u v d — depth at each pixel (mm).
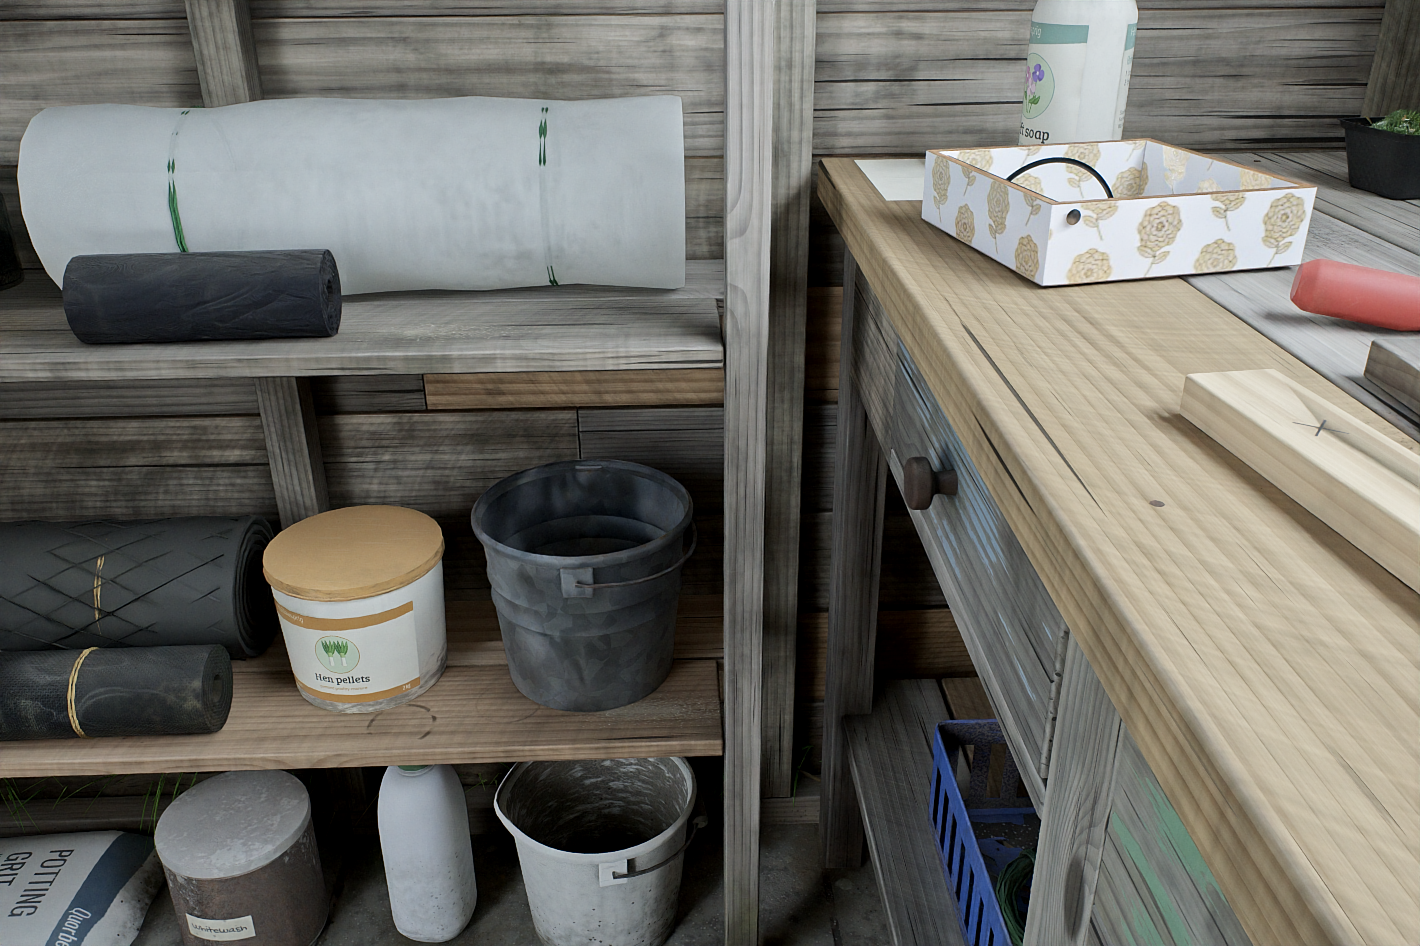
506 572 1102
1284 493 481
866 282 1058
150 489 1331
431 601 1160
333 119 984
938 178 869
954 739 1151
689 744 1117
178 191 970
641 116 996
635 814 1431
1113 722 487
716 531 1378
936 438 788
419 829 1263
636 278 1041
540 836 1394
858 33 1147
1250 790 319
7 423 1284
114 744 1118
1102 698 499
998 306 712
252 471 1325
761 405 970
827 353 1293
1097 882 514
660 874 1273
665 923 1326
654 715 1153
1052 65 955
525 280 1039
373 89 1154
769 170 888
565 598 1086
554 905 1272
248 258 936
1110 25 931
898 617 1440
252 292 926
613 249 1004
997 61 1165
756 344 947
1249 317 692
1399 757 331
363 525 1195
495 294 1084
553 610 1093
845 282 1181
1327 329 671
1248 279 763
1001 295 733
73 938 1289
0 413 1287
